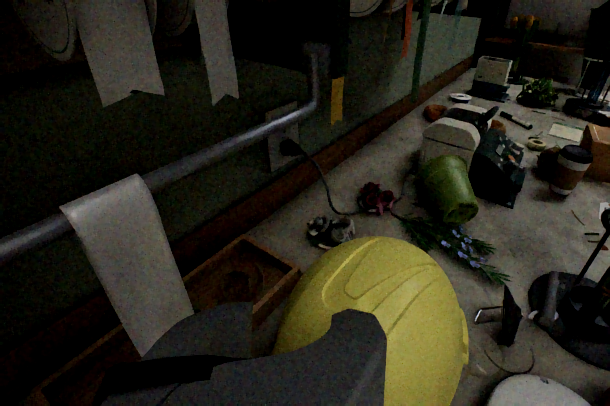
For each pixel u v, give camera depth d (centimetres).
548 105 128.7
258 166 58.1
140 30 18.4
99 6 16.3
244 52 32.9
